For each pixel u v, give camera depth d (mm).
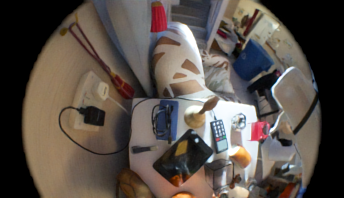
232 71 1372
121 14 63
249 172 270
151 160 280
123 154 389
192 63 326
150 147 278
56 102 62
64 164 74
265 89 827
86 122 131
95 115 148
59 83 58
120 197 274
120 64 299
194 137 267
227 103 317
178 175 248
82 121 128
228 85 731
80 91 115
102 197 166
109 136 286
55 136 62
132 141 289
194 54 321
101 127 239
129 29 122
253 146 290
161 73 351
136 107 307
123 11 56
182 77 359
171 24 287
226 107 314
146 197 204
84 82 118
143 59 302
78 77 112
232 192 257
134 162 277
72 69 83
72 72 86
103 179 207
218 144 278
